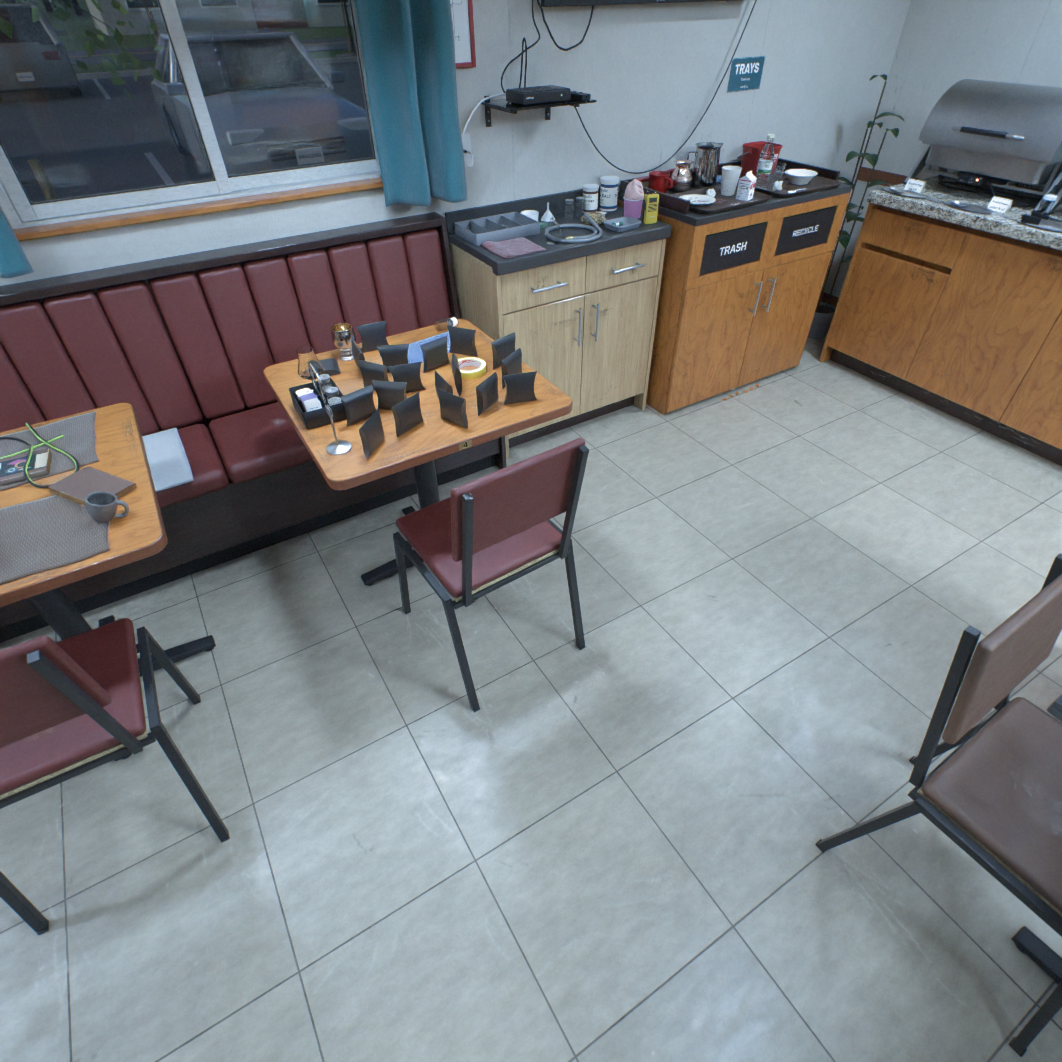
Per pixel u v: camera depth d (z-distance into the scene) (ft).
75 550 4.538
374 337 6.877
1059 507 8.579
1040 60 9.364
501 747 5.985
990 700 3.896
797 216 9.445
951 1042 4.283
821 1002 4.460
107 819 5.513
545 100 7.442
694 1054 4.253
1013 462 9.387
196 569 7.810
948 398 10.137
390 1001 4.497
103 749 4.469
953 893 4.980
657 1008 4.446
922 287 9.870
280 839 5.364
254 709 6.337
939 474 9.185
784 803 5.542
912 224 9.665
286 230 7.501
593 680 6.547
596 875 5.115
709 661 6.711
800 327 11.061
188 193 6.929
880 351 10.840
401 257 8.090
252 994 4.539
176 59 6.275
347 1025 4.396
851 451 9.662
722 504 8.723
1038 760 4.248
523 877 5.110
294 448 7.300
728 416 10.487
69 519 4.813
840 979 4.561
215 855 5.272
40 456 5.359
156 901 5.011
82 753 4.405
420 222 7.948
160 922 4.898
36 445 5.567
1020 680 4.143
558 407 6.003
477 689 6.482
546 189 8.961
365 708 6.328
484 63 7.606
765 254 9.529
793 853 5.224
